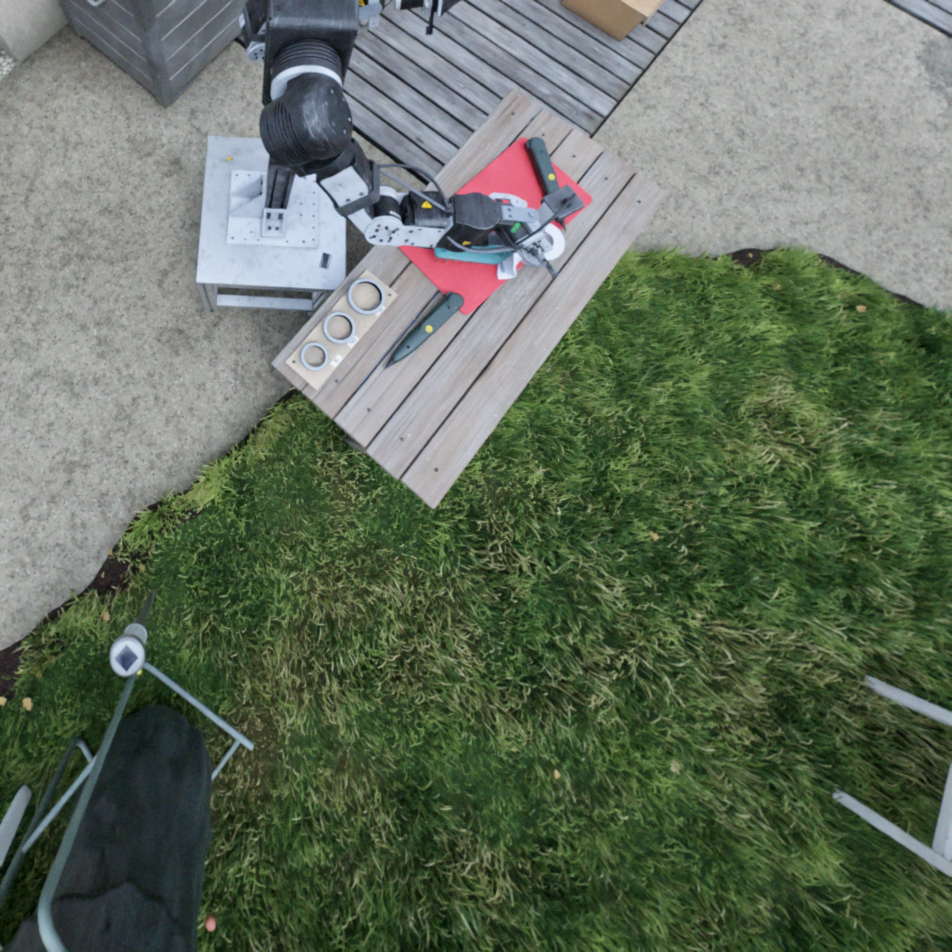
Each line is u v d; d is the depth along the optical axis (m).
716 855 1.358
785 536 1.560
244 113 2.003
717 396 1.685
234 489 1.641
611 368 1.705
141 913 0.827
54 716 1.462
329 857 1.389
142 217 1.892
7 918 1.364
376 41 2.076
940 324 1.719
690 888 1.360
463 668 1.495
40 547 1.599
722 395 1.697
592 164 1.143
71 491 1.641
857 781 1.383
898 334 1.731
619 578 1.540
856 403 1.666
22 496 1.639
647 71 2.028
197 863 1.037
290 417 1.657
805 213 1.859
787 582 1.515
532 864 1.378
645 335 1.751
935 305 1.733
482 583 1.539
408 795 1.408
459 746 1.451
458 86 2.014
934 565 1.538
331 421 1.693
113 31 1.782
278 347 1.755
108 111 2.014
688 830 1.393
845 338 1.727
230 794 1.417
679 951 1.316
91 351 1.761
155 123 1.997
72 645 1.531
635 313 1.775
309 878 1.377
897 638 1.504
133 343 1.766
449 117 1.978
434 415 0.995
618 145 1.943
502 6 2.114
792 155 1.922
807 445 1.645
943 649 1.480
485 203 0.760
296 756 1.450
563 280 1.064
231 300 1.661
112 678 1.480
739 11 2.099
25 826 1.417
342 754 1.450
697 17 2.094
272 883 1.376
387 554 1.585
